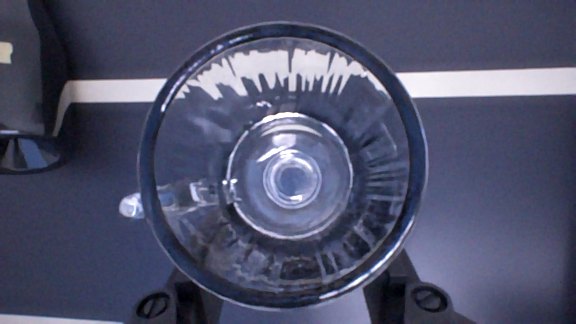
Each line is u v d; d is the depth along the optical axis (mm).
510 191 296
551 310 275
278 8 361
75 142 360
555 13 322
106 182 347
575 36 315
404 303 87
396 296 94
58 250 339
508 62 318
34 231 346
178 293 96
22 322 329
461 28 331
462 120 313
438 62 327
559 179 293
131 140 352
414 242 298
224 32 363
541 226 288
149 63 368
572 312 273
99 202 343
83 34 386
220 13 369
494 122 309
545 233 287
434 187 305
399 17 341
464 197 300
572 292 276
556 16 321
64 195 350
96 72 374
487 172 302
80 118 365
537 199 292
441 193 303
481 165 304
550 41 317
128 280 324
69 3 397
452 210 299
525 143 303
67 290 330
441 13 336
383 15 344
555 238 285
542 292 279
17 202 355
